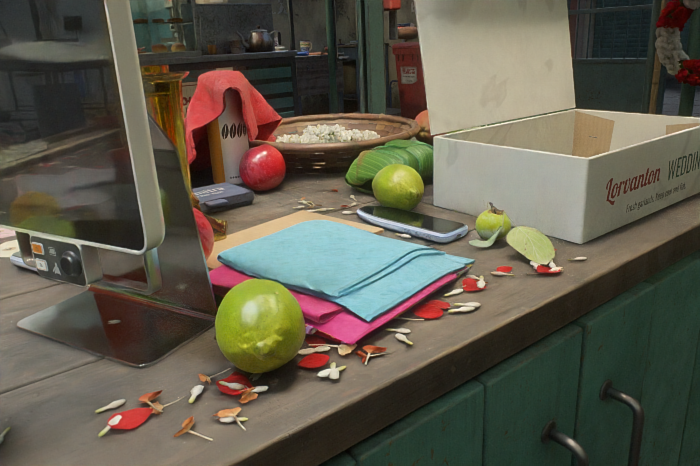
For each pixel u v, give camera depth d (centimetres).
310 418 32.2
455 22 69.2
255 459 30.1
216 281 46.6
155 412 33.4
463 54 70.3
